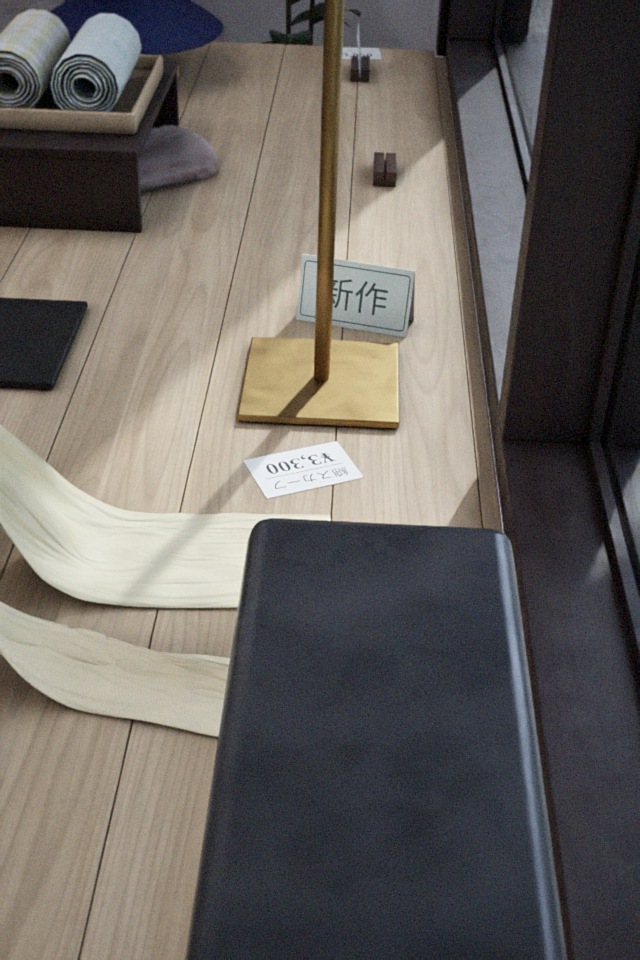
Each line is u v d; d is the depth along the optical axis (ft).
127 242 4.811
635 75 2.909
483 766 1.091
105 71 4.812
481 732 1.124
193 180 5.330
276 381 3.934
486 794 1.065
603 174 3.051
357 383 3.937
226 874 0.991
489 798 1.062
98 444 3.679
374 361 4.053
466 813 1.048
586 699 2.697
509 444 3.500
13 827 2.542
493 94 5.948
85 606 3.096
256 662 1.190
